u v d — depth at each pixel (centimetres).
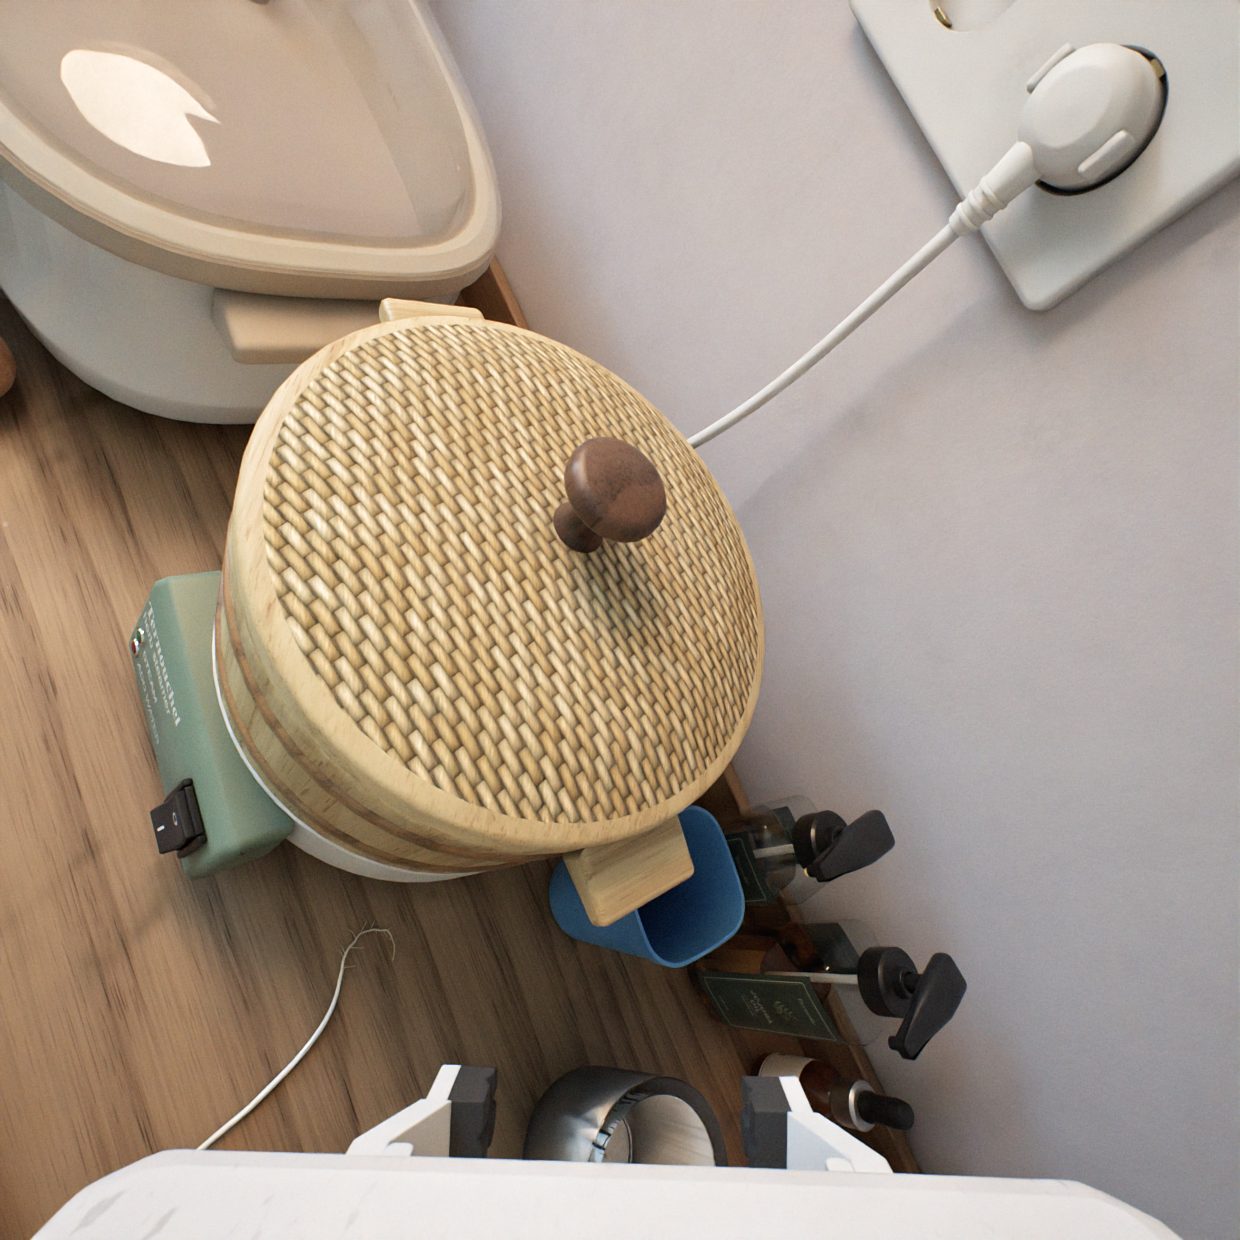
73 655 29.6
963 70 23.9
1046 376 25.1
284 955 29.8
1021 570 27.4
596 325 42.3
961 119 24.3
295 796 23.0
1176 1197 29.0
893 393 29.5
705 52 32.2
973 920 32.9
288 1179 12.2
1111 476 24.4
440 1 46.0
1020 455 26.4
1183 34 19.7
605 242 40.0
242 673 19.7
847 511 32.6
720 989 37.6
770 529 36.3
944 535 29.4
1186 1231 29.0
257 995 28.8
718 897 33.6
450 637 18.5
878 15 25.5
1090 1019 29.8
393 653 17.7
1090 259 22.6
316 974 30.2
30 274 26.7
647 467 20.4
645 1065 37.0
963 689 30.5
